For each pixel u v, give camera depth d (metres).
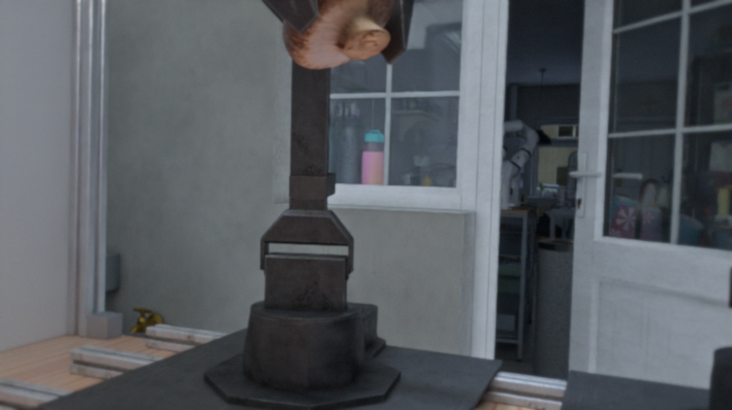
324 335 0.653
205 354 0.801
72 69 1.006
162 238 1.970
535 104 9.275
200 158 1.911
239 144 1.859
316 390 0.649
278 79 1.816
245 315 1.863
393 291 1.688
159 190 1.971
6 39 0.901
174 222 1.952
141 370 0.727
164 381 0.690
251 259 1.851
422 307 1.659
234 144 1.865
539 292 3.129
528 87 9.307
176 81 1.938
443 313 1.638
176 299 1.955
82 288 1.007
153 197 1.980
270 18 1.811
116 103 2.027
